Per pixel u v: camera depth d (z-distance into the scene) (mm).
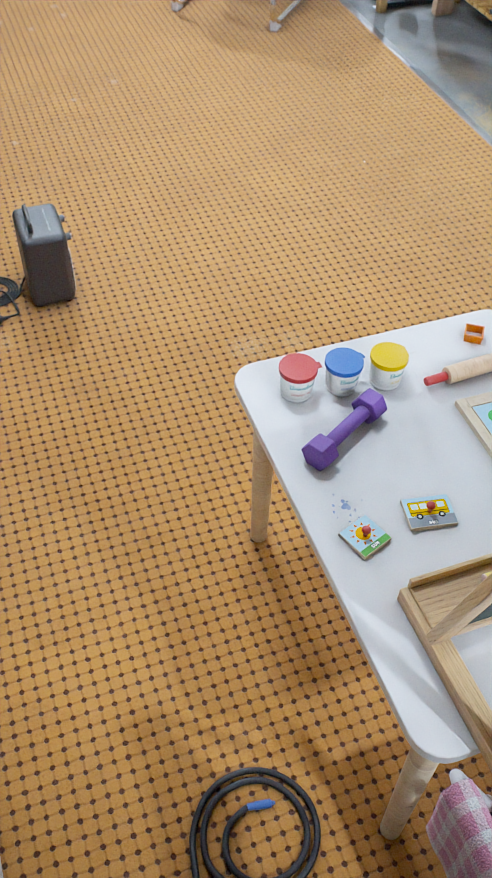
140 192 2882
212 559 1907
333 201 2876
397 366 1526
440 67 3579
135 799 1556
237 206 2841
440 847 1044
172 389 2261
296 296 2534
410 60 3614
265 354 2361
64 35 3678
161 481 2052
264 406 1542
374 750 1628
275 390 1570
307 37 3726
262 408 1538
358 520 1367
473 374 1586
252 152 3073
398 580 1303
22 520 1965
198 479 2059
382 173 3001
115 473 2065
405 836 1525
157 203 2841
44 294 2426
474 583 1258
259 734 1643
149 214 2797
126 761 1602
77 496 2015
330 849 1507
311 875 1478
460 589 1251
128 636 1775
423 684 1191
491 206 2880
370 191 2922
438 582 1258
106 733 1637
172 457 2103
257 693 1698
